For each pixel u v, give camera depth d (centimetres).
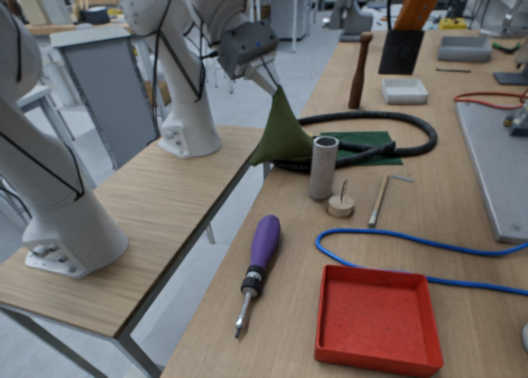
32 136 41.1
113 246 59.9
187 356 30.6
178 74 73.5
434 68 88.3
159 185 79.4
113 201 75.5
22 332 143.1
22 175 43.9
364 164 53.7
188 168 84.7
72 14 245.3
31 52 41.5
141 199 75.4
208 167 84.5
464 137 58.2
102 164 251.8
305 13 493.9
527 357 28.7
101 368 128.6
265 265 36.4
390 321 31.8
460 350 29.5
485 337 30.3
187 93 77.1
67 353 81.1
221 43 43.5
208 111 83.6
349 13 111.3
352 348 29.9
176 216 69.9
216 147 90.5
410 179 49.8
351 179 50.9
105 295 55.0
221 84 377.4
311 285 35.9
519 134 55.1
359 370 28.7
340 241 40.8
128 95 180.0
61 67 253.2
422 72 86.4
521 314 31.8
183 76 74.0
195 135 85.2
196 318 33.6
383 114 65.5
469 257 37.6
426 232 41.1
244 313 32.0
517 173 47.4
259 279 34.6
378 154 53.5
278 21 496.5
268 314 33.5
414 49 28.8
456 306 32.9
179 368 29.7
